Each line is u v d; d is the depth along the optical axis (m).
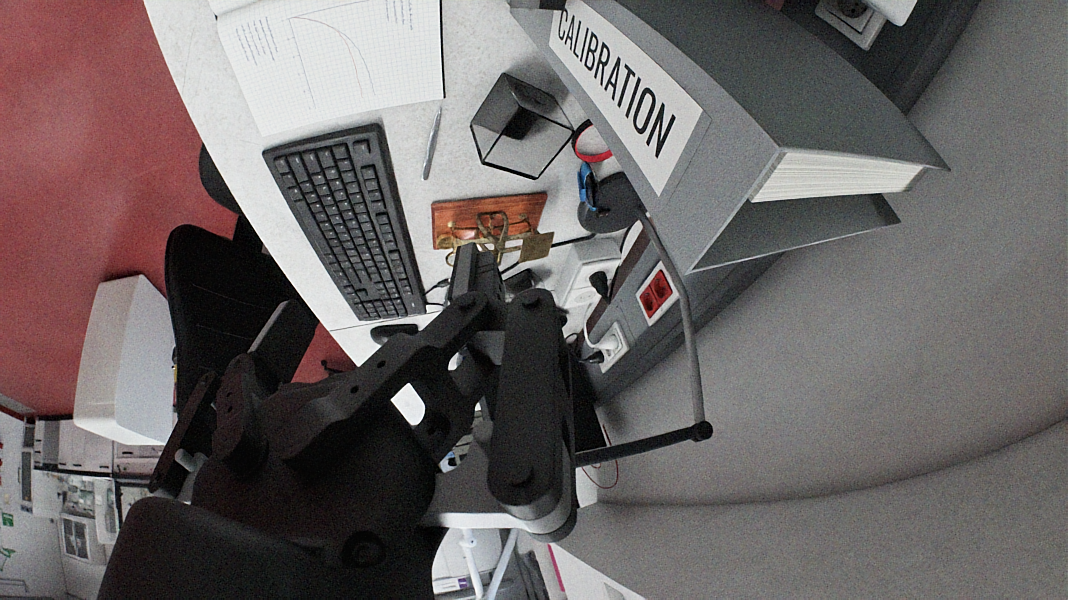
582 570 0.660
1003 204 0.142
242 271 0.692
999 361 0.156
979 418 0.174
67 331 1.330
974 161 0.166
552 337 0.083
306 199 0.412
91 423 0.867
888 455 0.299
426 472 0.067
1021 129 0.098
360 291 0.613
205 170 0.593
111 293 1.193
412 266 0.594
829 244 0.390
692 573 0.379
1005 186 0.135
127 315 1.181
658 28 0.131
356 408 0.073
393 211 0.474
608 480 1.313
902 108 0.222
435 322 0.100
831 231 0.185
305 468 0.064
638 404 1.012
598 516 1.099
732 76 0.114
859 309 0.354
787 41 0.181
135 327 1.234
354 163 0.389
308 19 0.236
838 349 0.392
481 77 0.363
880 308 0.322
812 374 0.441
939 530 0.134
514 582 3.293
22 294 0.866
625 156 0.181
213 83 0.250
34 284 0.901
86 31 0.398
